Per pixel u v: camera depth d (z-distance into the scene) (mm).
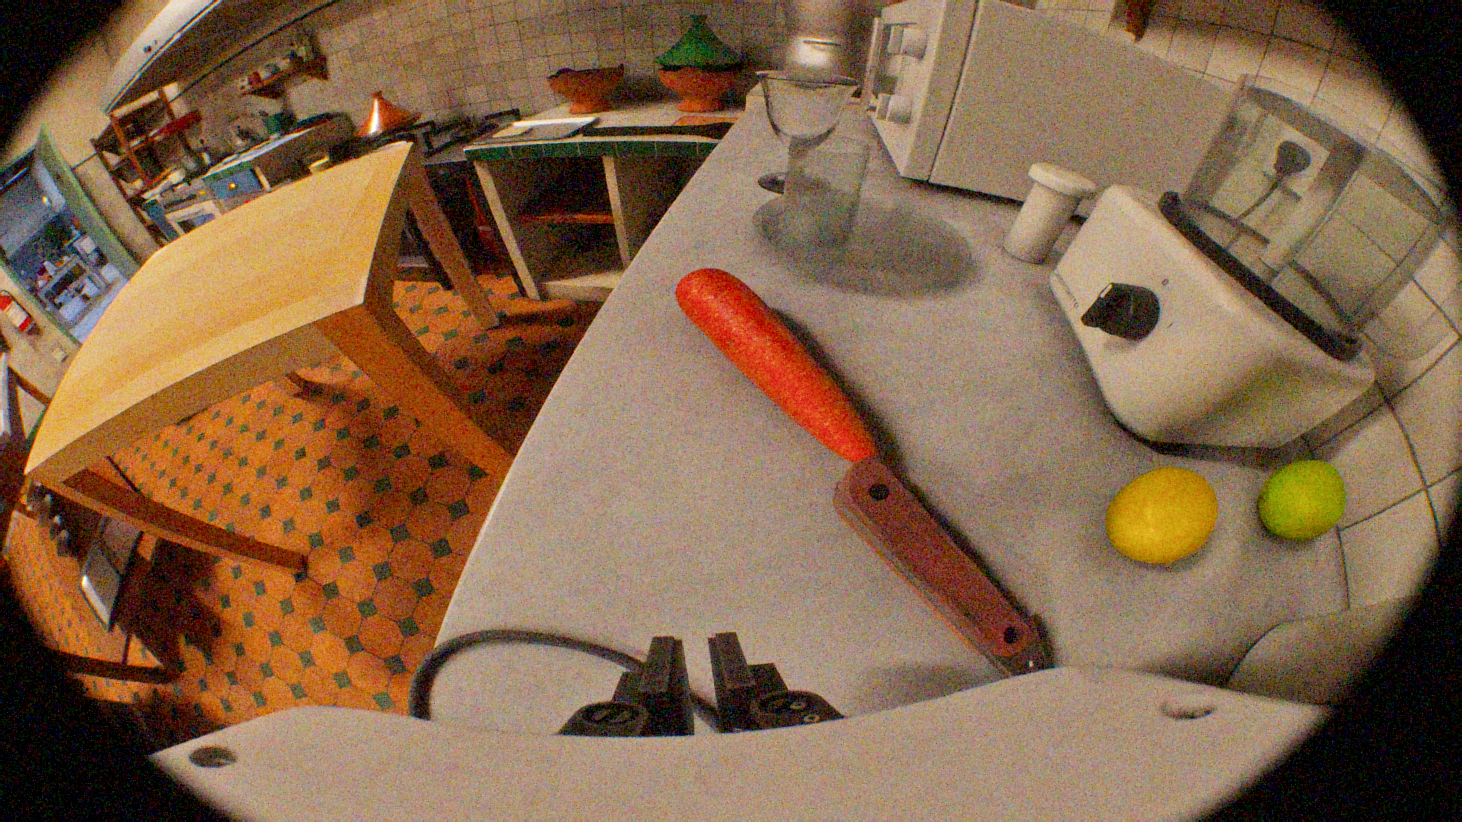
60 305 2132
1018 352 255
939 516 180
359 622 734
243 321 372
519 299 1612
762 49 1138
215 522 840
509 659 130
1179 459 189
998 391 232
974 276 314
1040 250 319
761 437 212
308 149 1308
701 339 259
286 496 963
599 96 1179
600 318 272
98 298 2073
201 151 1307
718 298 230
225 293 421
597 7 1025
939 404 226
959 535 172
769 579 162
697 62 974
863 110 462
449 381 604
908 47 311
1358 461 115
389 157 793
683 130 943
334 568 831
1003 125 335
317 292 404
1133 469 188
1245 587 117
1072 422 214
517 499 185
